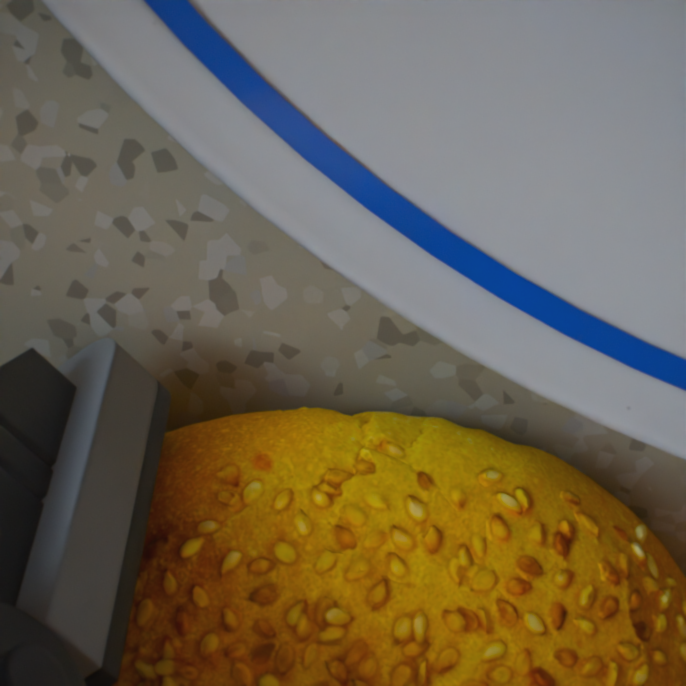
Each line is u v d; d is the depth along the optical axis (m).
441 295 0.114
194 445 0.134
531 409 0.142
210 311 0.140
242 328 0.141
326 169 0.109
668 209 0.114
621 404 0.117
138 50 0.105
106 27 0.105
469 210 0.112
